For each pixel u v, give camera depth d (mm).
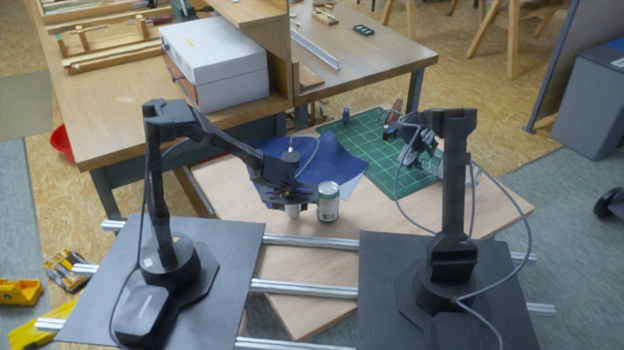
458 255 928
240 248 1123
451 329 889
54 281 1948
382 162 1441
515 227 2227
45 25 2052
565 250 2110
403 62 1779
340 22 2120
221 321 962
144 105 814
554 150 2738
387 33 2015
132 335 883
